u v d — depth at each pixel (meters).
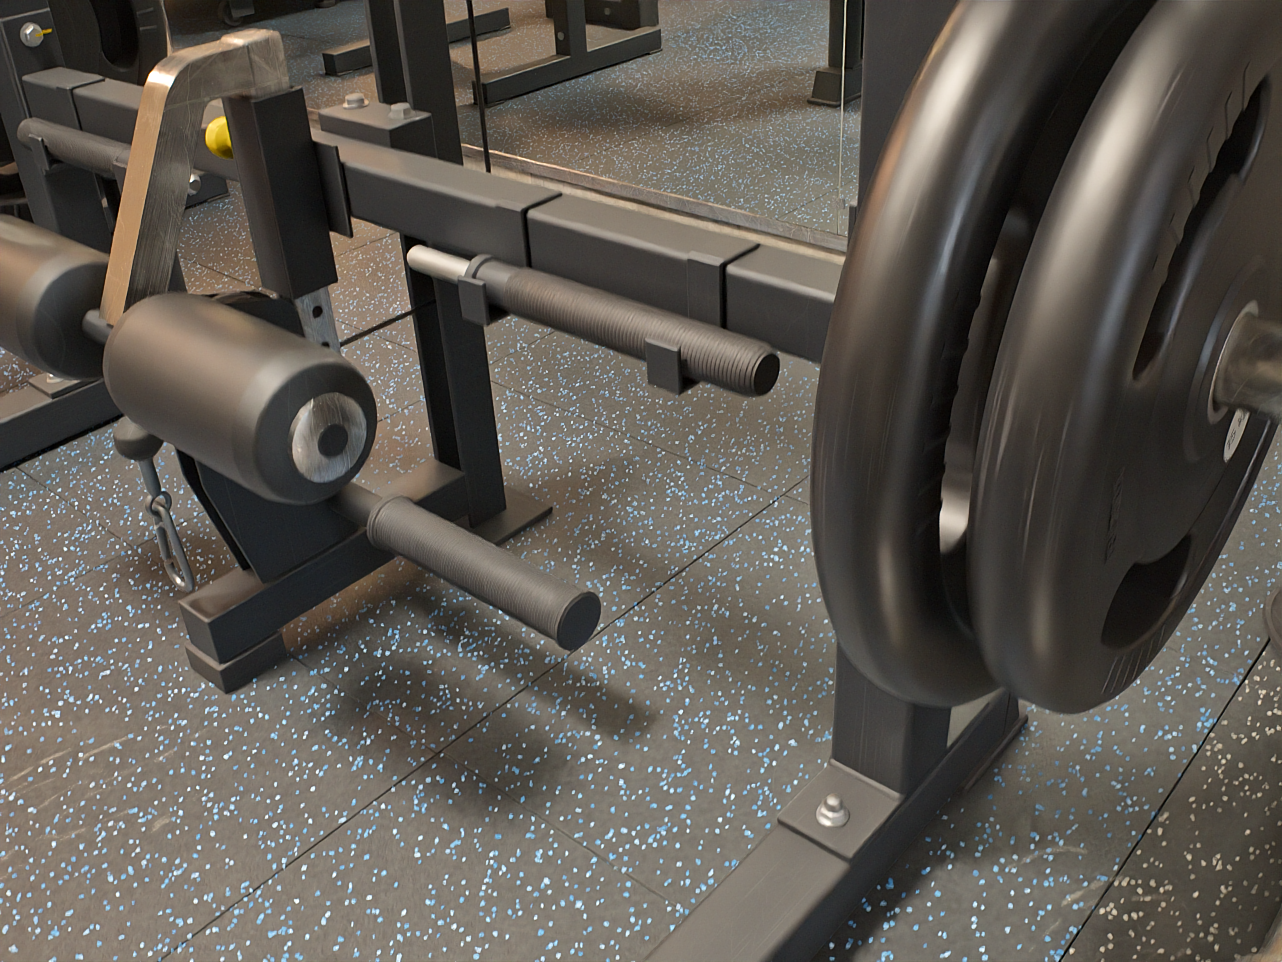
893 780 0.886
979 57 0.486
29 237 1.022
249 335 0.832
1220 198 0.542
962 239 0.488
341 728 1.084
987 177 0.487
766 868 0.853
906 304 0.490
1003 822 0.959
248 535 1.103
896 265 0.490
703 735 1.057
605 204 0.895
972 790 0.989
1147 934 0.865
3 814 1.012
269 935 0.901
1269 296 0.637
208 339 0.837
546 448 1.474
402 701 1.110
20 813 1.013
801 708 1.079
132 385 0.867
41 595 1.271
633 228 0.852
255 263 2.021
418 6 1.048
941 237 0.485
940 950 0.864
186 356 0.835
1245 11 0.486
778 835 0.878
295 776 1.037
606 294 0.842
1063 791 0.982
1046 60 0.492
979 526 0.524
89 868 0.960
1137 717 1.048
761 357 0.761
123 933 0.906
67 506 1.415
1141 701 1.064
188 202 2.259
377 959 0.880
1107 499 0.538
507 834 0.974
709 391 1.574
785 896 0.833
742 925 0.814
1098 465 0.502
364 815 0.997
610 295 0.840
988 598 0.542
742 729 1.060
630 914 0.903
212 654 1.117
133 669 1.164
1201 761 1.001
